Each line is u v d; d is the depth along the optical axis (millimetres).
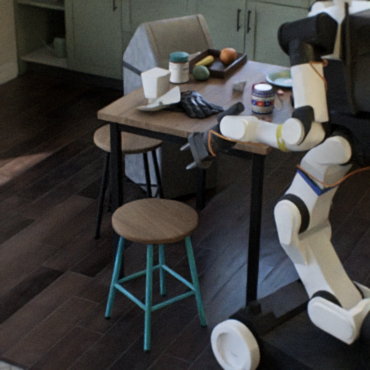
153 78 3522
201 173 4303
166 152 4337
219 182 4665
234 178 4710
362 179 4720
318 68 2597
